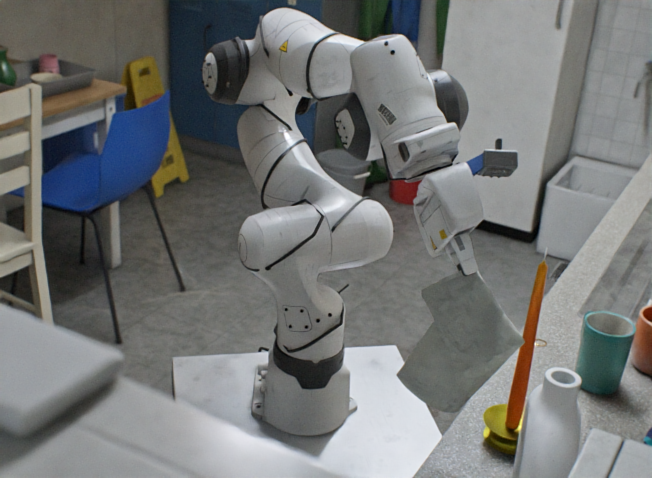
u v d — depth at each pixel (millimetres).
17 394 353
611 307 1636
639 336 1418
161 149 3129
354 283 3595
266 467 342
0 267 2651
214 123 4675
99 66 4253
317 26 1358
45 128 3047
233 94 1478
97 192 3125
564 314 1592
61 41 3995
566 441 967
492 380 1385
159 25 4561
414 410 1575
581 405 1340
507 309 3483
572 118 4107
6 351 380
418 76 1095
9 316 405
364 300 3472
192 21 4515
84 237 3511
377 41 1104
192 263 3658
